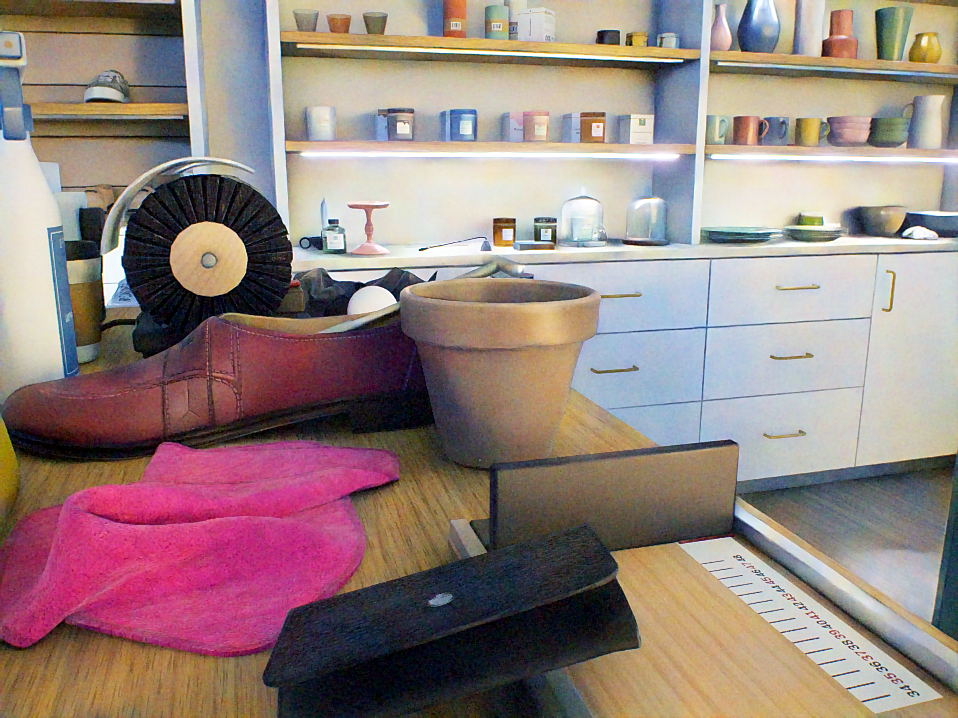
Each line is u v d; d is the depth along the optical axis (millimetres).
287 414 511
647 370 2491
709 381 2563
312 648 240
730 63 2476
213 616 301
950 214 2994
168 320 648
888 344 2731
